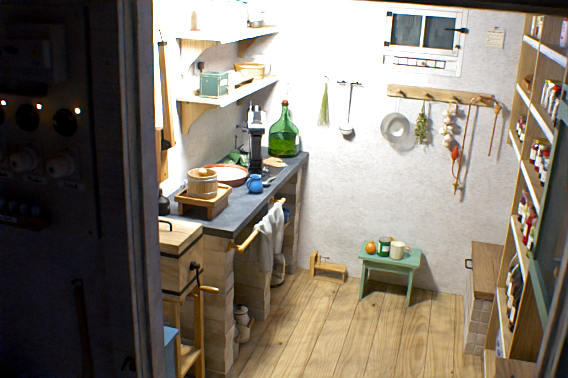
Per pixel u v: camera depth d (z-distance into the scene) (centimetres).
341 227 376.5
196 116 280.8
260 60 343.4
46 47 105.8
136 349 130.4
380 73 339.2
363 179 362.1
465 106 330.7
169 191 281.7
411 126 343.4
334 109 353.8
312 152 366.4
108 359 136.8
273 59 355.0
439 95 331.0
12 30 108.4
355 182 364.3
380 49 334.8
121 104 111.6
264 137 372.7
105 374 138.8
